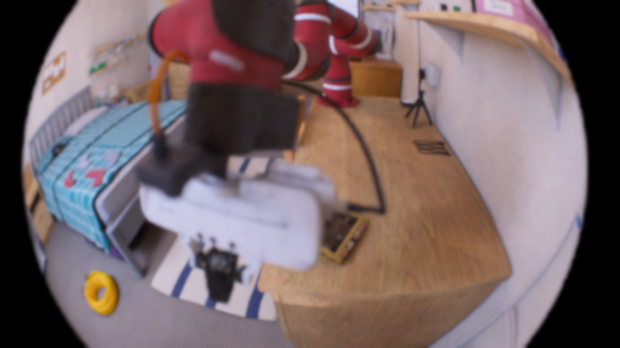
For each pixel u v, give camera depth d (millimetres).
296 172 209
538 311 170
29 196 747
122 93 2716
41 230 924
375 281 404
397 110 1100
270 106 199
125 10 2173
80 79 1778
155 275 1144
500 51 416
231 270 235
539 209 302
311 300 433
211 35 162
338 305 435
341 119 1000
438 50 871
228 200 214
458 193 592
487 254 409
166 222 231
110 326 747
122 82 2706
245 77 174
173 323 915
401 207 564
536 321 150
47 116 1234
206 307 1032
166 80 3339
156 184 130
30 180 880
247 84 177
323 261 450
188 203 221
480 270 380
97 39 1842
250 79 176
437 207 554
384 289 388
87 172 1006
